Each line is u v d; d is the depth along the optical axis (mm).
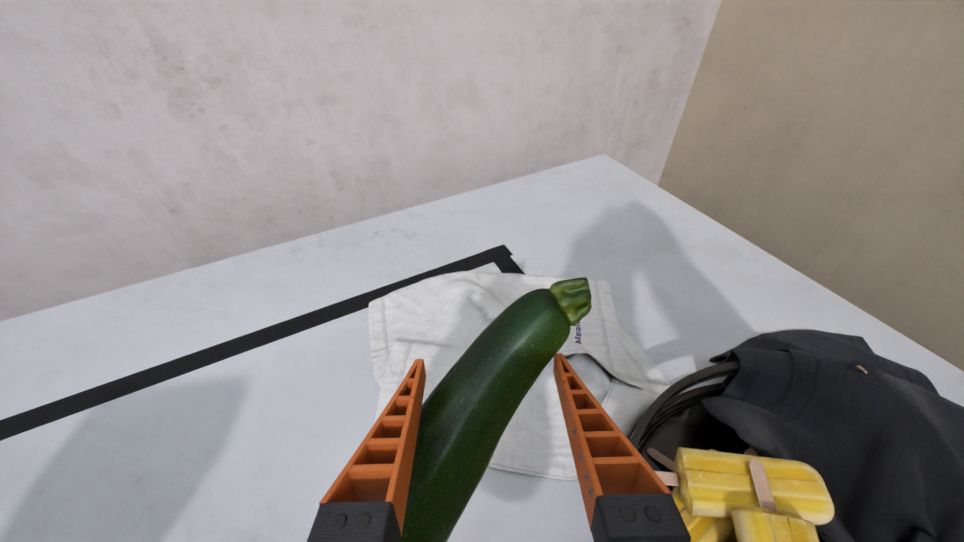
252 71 616
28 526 368
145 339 534
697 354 490
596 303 557
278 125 681
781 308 543
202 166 670
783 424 360
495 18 726
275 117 671
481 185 962
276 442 421
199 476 397
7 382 488
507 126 887
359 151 774
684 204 745
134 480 396
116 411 454
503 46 766
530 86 848
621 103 992
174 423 441
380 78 705
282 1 579
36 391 477
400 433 153
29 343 534
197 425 438
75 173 601
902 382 360
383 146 789
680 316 537
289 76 642
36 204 604
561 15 778
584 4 784
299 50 626
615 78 934
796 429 357
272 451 414
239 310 569
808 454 337
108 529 364
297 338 528
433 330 528
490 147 903
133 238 695
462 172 913
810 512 277
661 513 111
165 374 490
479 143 883
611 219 714
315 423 436
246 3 563
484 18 718
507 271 616
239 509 374
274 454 412
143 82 568
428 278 606
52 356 516
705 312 542
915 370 436
